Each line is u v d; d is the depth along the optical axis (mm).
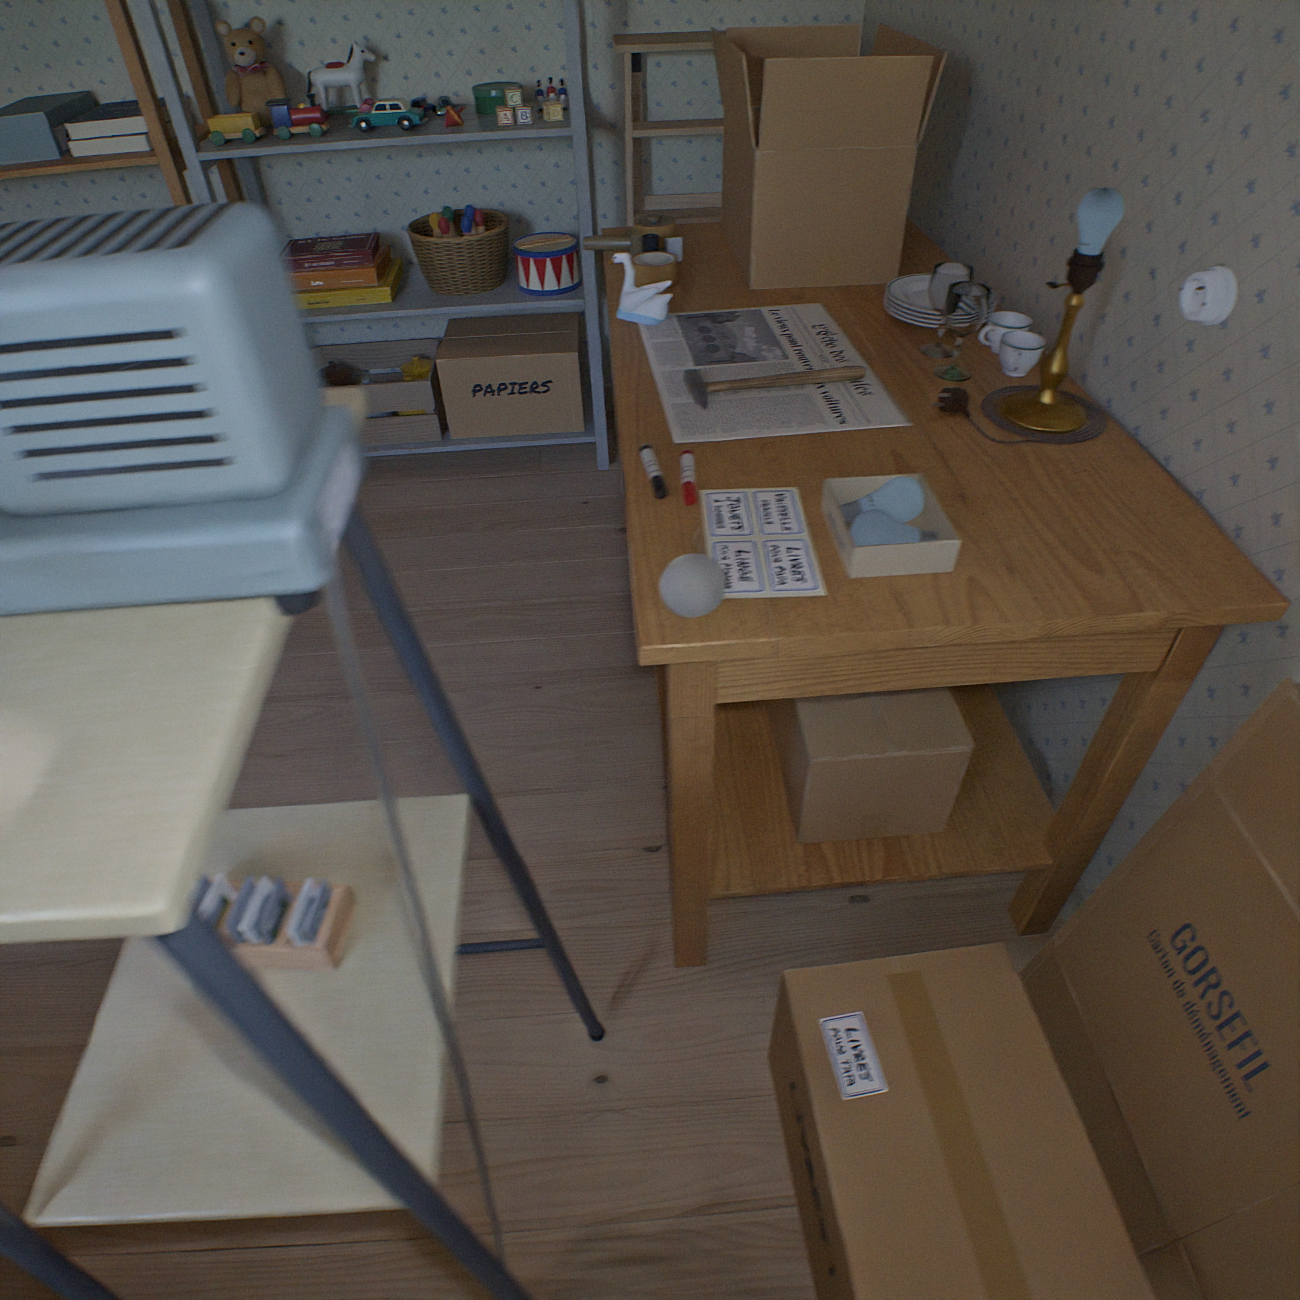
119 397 325
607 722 1914
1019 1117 1009
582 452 2800
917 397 1317
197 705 352
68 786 321
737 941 1516
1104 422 1243
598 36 2256
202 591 375
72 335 307
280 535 360
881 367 1399
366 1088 642
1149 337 1186
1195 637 1012
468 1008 1435
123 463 345
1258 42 925
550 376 2526
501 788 1783
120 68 2203
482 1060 1370
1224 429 1051
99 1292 659
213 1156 606
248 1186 591
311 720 1940
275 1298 1128
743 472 1163
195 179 2052
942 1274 893
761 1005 1427
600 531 2464
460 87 2313
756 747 1560
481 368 2496
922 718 1307
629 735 1884
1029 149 1467
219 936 357
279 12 2155
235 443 343
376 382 2609
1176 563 994
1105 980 1197
